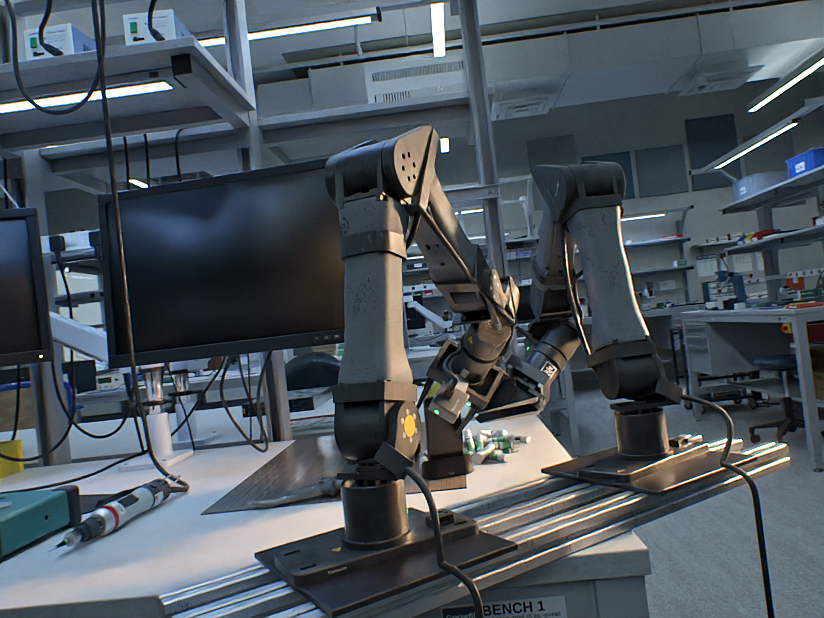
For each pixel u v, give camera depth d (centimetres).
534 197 822.7
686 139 815.2
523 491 78.6
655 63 603.6
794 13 589.5
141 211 129.0
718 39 593.3
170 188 127.8
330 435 163.7
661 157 814.0
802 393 361.7
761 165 806.4
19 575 78.3
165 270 127.3
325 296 121.4
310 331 121.4
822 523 283.0
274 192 124.4
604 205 87.1
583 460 87.7
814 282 802.8
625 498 72.0
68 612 67.5
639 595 64.6
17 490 130.0
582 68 600.3
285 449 143.3
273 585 57.6
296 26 201.1
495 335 88.9
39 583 74.6
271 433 157.6
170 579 70.9
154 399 147.6
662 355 812.5
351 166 67.2
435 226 70.2
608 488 77.1
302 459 129.5
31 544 91.4
